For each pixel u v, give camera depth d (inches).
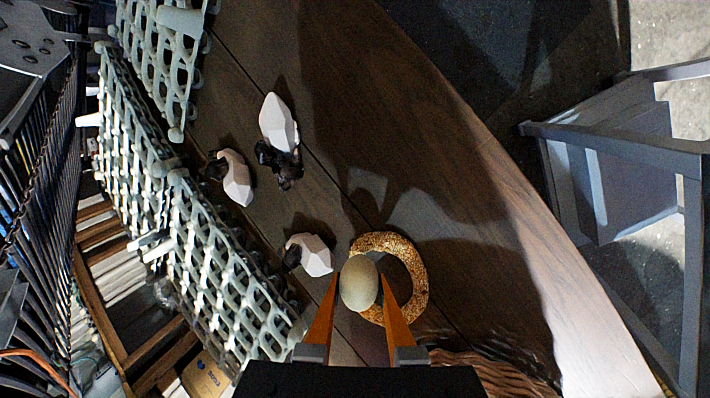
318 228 11.92
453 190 8.92
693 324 8.25
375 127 9.42
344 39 8.94
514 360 9.77
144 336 62.15
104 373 42.61
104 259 62.47
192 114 13.47
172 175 12.02
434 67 8.05
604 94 20.56
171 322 58.72
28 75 12.53
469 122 8.08
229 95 11.90
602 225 20.14
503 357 9.93
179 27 8.94
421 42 32.81
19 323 13.55
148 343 51.56
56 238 14.86
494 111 31.71
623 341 7.67
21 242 9.50
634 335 13.59
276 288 13.34
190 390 56.86
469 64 31.26
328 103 9.91
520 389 7.36
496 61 29.90
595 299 7.81
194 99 13.06
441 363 9.40
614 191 19.02
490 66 30.34
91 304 44.91
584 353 8.45
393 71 8.59
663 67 16.06
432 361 9.29
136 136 12.74
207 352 61.65
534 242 8.25
